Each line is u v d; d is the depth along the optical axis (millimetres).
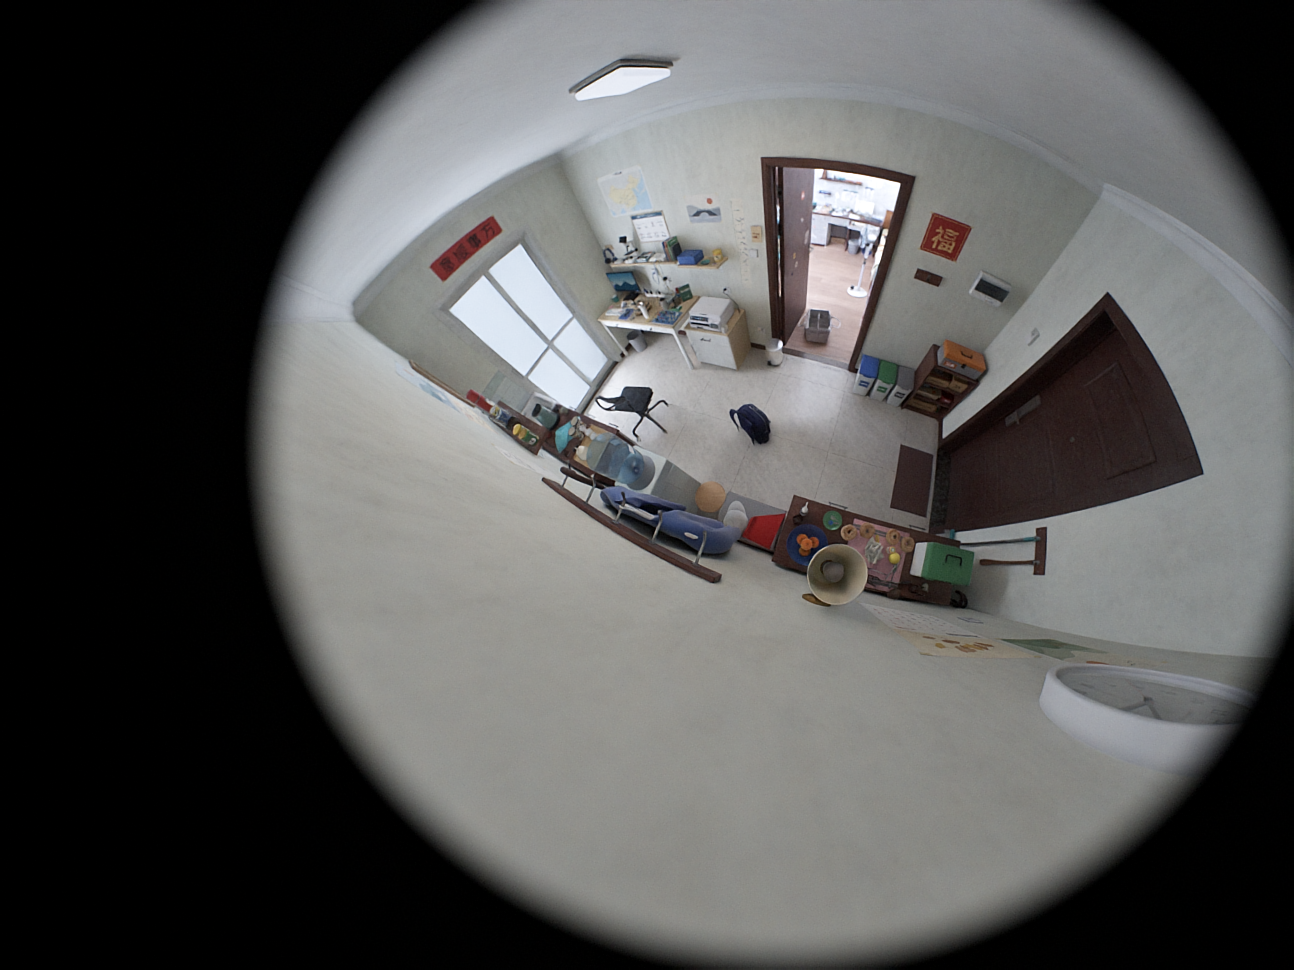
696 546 751
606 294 2381
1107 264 523
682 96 619
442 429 318
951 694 193
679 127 884
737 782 65
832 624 463
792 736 116
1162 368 331
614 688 105
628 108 560
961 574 995
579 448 1449
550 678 80
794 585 836
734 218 1558
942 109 513
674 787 51
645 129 874
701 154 1081
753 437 2423
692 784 56
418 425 221
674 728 93
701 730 100
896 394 2482
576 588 207
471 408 978
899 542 1253
